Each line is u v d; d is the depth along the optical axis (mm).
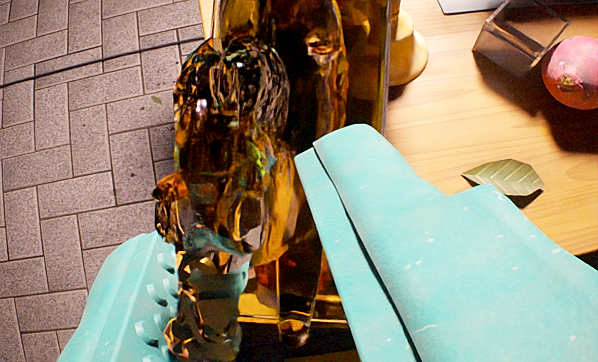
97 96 1350
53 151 1309
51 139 1320
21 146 1321
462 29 458
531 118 430
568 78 375
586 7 461
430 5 467
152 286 58
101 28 1420
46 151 1310
